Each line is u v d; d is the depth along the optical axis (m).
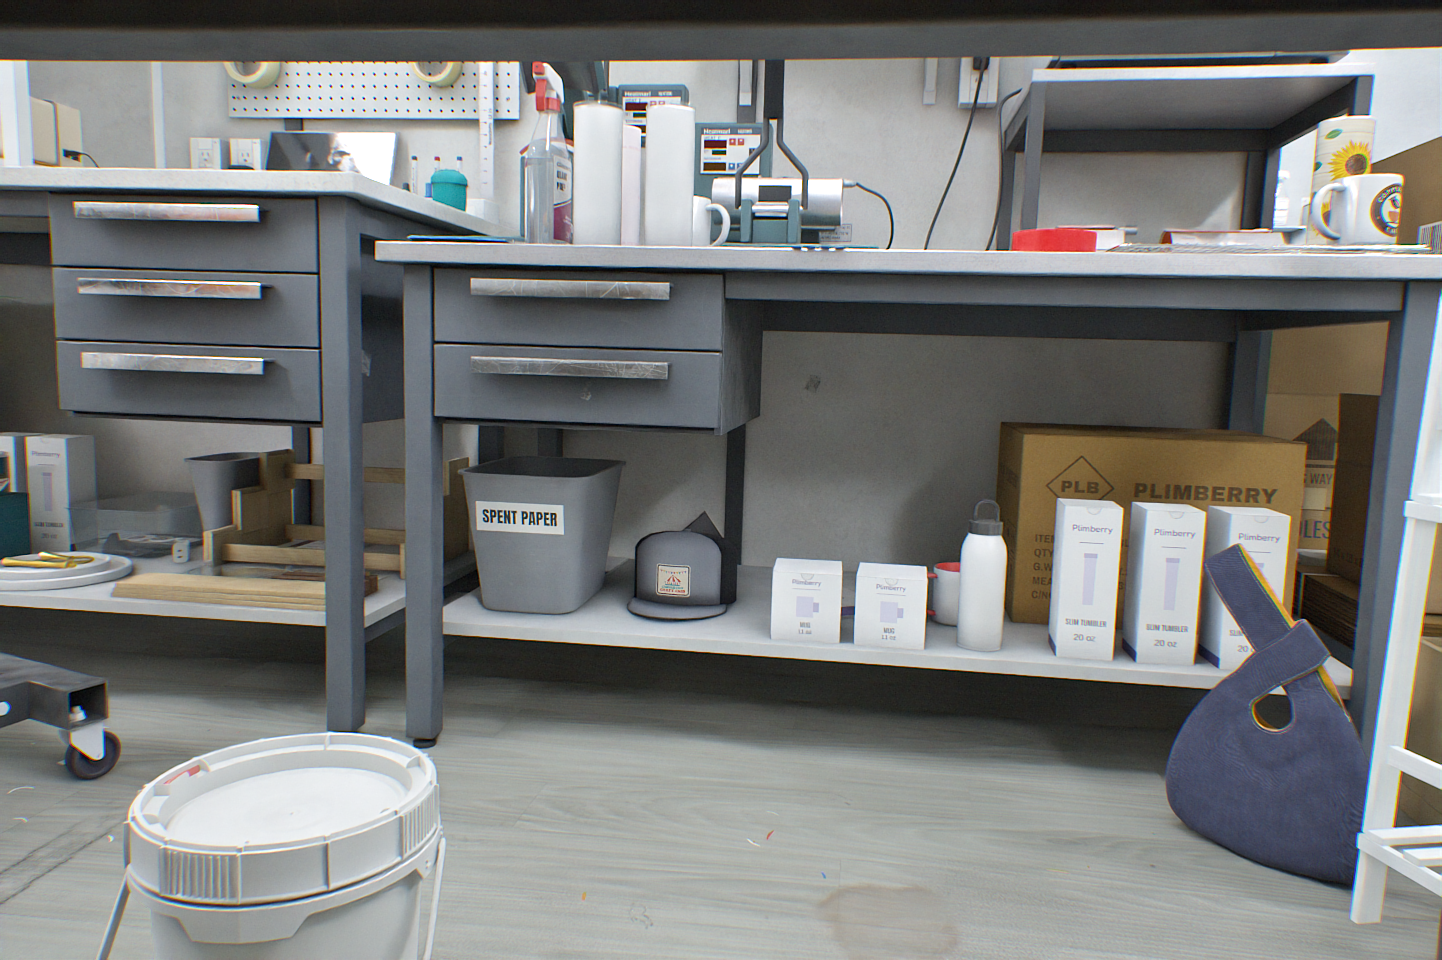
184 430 2.468
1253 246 1.423
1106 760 1.718
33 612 2.440
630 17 0.245
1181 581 1.561
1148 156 2.100
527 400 1.583
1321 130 1.581
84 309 1.670
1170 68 1.694
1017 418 2.193
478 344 1.746
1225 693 1.405
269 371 1.637
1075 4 0.231
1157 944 1.180
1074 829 1.460
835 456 2.256
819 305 2.148
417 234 1.854
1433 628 1.632
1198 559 1.554
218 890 0.826
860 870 1.322
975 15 0.234
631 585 1.995
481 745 1.697
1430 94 5.003
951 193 2.161
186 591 1.775
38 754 1.621
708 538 1.823
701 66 2.205
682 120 1.510
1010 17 0.233
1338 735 1.307
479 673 2.070
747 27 0.243
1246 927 1.223
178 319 1.649
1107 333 2.074
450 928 1.165
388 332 1.845
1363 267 1.371
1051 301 1.466
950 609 1.758
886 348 2.215
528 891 1.248
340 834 0.856
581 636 1.662
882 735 1.796
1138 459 1.740
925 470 2.232
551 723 1.805
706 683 2.049
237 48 0.275
